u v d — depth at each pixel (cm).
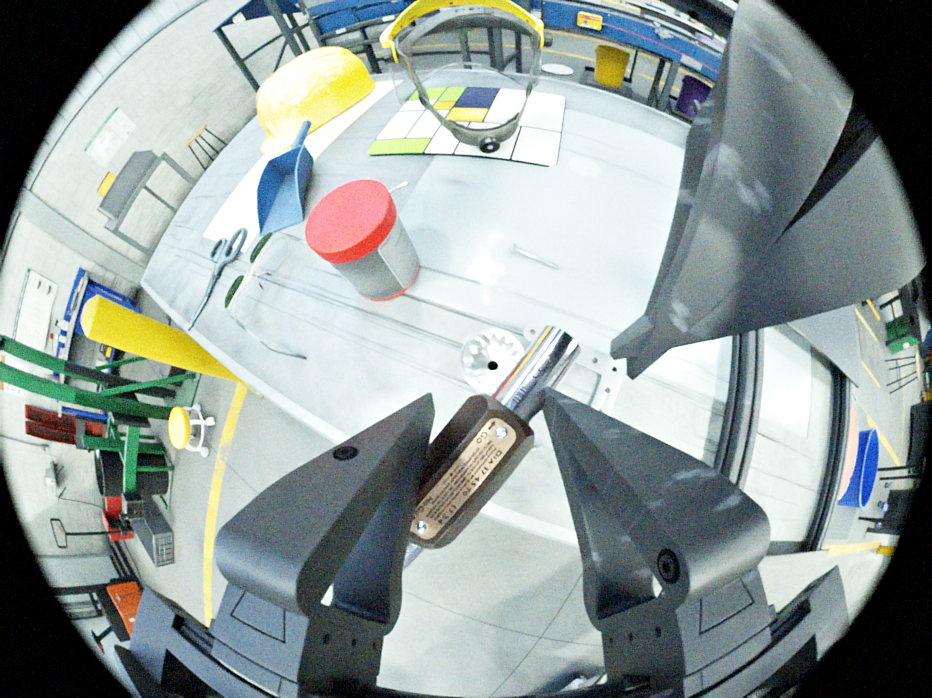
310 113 35.1
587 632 81.3
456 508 7.9
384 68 209.7
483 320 25.7
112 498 97.0
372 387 25.6
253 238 33.3
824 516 11.2
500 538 99.3
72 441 93.6
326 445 116.8
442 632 89.9
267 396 27.0
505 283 26.3
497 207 28.5
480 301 26.2
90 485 114.8
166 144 139.7
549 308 25.2
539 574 93.2
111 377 81.8
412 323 26.5
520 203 28.3
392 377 25.6
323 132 38.1
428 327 26.2
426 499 7.9
